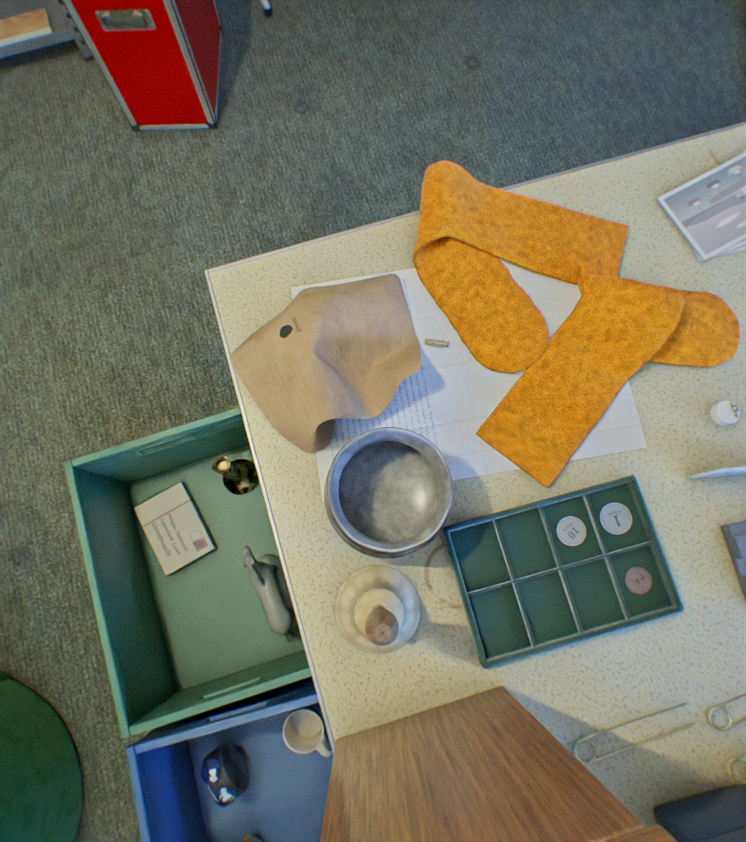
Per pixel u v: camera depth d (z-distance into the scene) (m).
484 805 0.319
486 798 0.326
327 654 0.541
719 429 0.584
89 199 1.505
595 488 0.557
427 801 0.345
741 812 0.465
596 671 0.534
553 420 0.580
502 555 0.554
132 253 1.467
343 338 0.586
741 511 0.565
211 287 0.628
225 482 1.312
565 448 0.573
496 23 1.616
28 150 1.542
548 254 0.621
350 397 0.558
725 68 1.572
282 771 1.183
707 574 0.552
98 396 1.382
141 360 1.402
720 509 0.566
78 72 1.597
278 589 1.155
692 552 0.557
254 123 1.551
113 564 1.114
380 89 1.570
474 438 0.585
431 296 0.617
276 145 1.534
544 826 0.280
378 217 1.481
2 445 1.358
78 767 1.182
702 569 0.553
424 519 0.547
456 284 0.614
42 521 1.317
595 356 0.593
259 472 0.581
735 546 0.543
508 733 0.411
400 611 0.497
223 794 1.059
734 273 0.623
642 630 0.542
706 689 0.529
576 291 0.619
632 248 0.631
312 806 1.167
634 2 1.627
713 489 0.571
